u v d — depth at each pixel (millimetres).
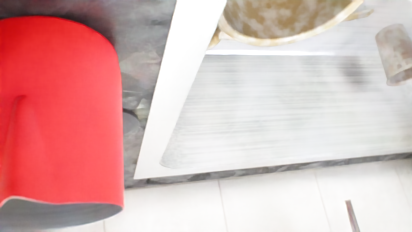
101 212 234
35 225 228
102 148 193
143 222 575
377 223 693
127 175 522
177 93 314
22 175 161
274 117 615
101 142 193
